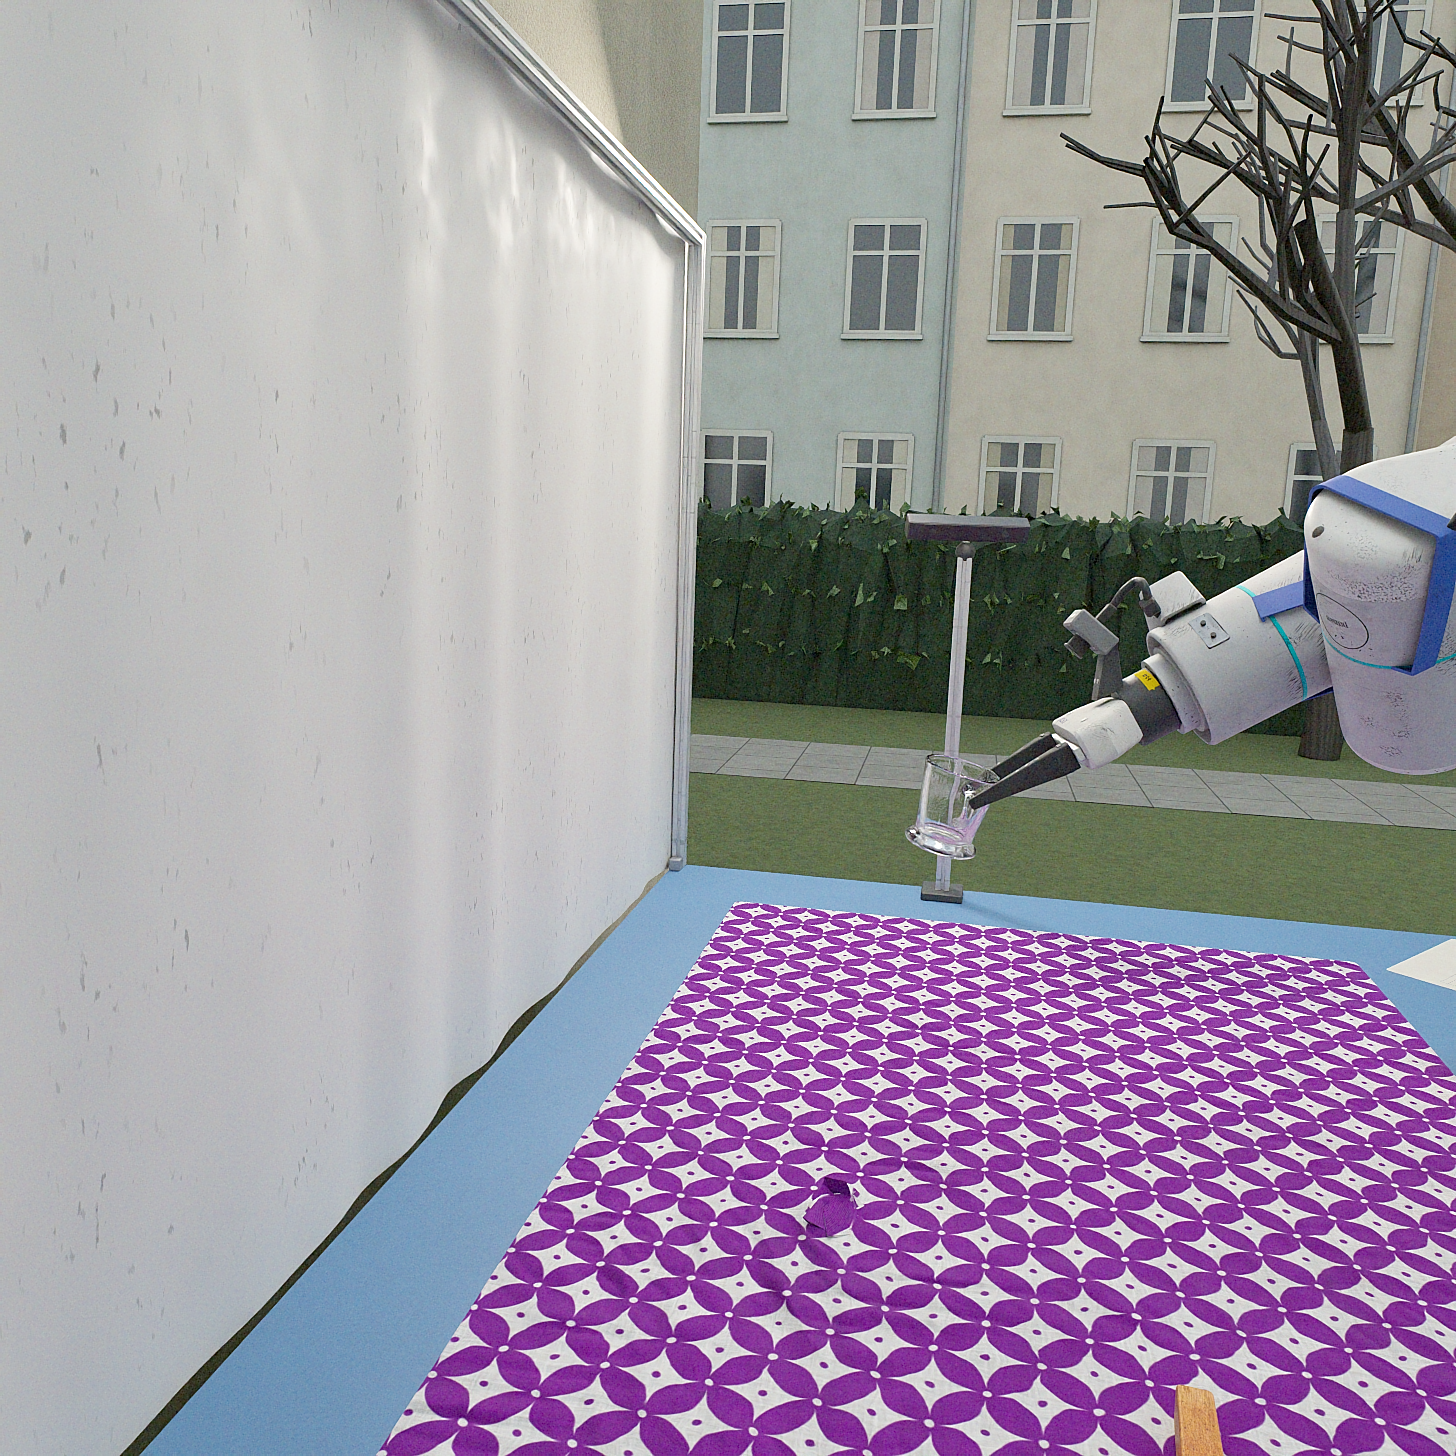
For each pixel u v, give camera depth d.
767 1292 0.854
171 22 0.644
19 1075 0.596
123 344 0.626
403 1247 0.893
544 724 1.301
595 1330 0.808
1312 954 1.592
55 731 0.603
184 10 0.653
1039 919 1.694
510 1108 1.105
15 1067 0.593
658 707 1.784
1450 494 0.708
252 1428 0.713
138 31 0.620
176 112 0.653
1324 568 0.738
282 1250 0.842
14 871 0.584
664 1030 1.282
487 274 1.067
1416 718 0.787
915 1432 0.728
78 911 0.627
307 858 0.844
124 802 0.653
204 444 0.697
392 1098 0.995
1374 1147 1.090
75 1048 0.633
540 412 1.224
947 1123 1.105
